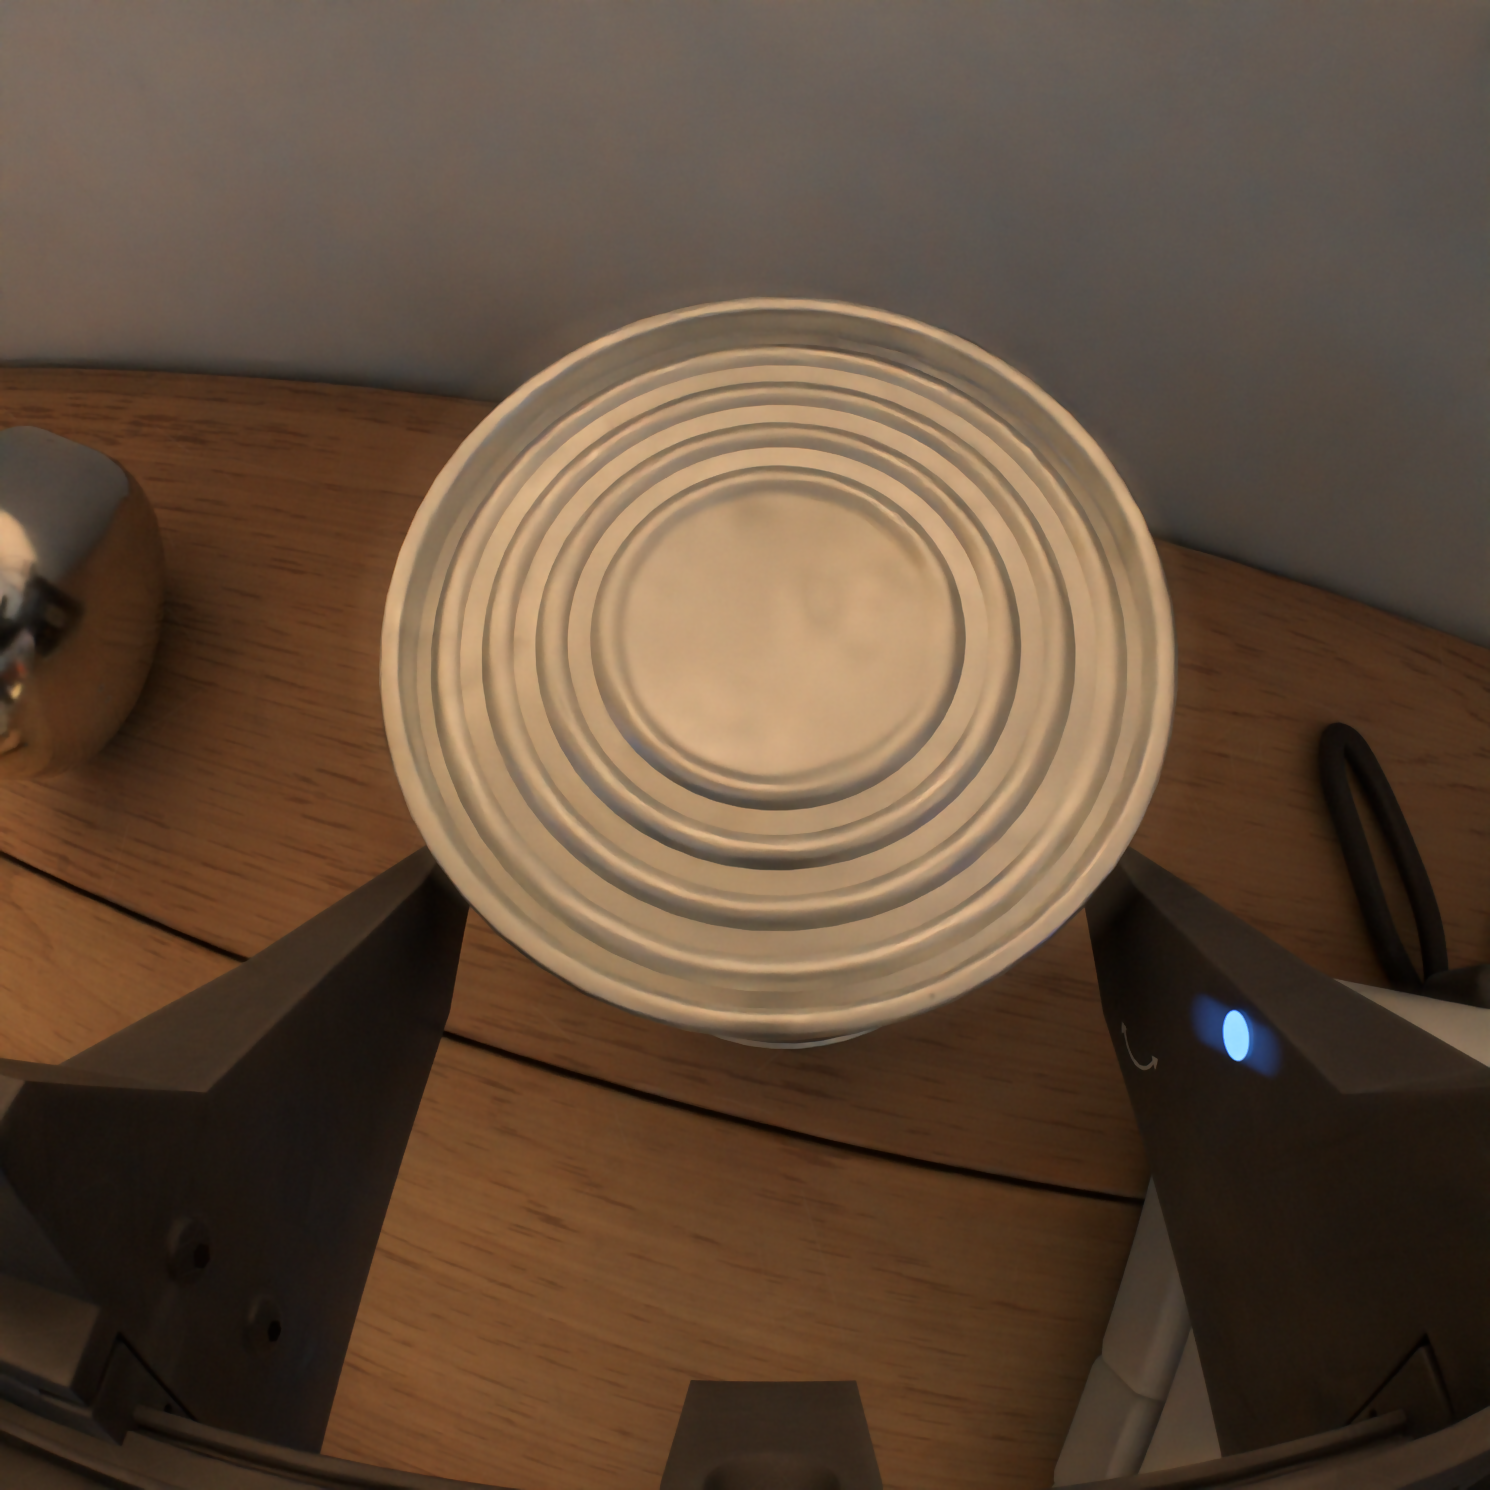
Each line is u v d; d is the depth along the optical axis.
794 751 0.109
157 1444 0.053
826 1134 0.207
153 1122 0.065
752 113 0.156
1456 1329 0.050
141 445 0.264
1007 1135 0.205
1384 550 0.220
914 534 0.114
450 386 0.269
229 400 0.265
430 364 0.260
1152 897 0.105
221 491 0.257
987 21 0.124
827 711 0.110
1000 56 0.130
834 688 0.111
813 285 0.199
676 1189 0.205
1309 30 0.103
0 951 0.224
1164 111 0.130
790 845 0.105
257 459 0.259
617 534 0.117
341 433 0.259
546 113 0.164
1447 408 0.166
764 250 0.192
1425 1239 0.057
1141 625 0.111
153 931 0.225
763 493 0.117
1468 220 0.121
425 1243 0.203
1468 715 0.223
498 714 0.111
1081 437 0.113
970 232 0.172
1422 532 0.207
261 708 0.238
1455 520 0.197
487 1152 0.209
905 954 0.102
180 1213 0.067
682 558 0.116
